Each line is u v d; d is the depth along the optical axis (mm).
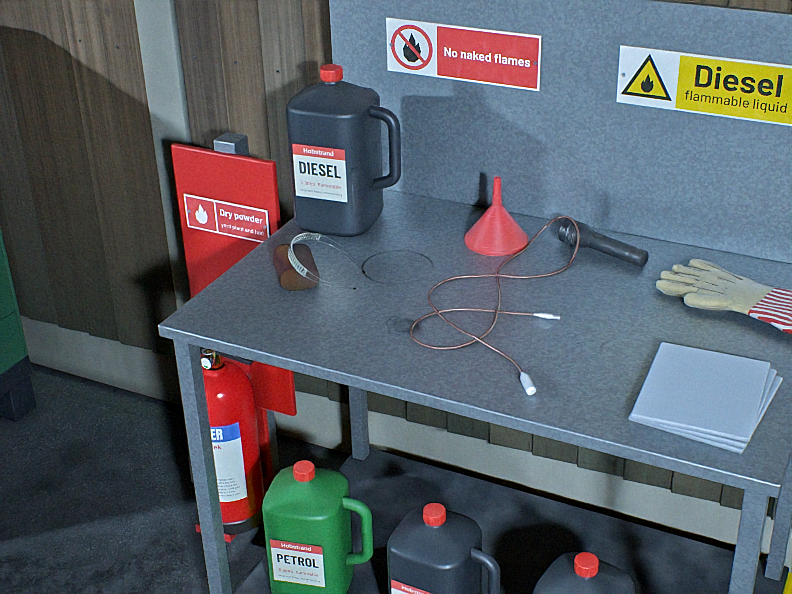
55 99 2760
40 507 2752
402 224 2162
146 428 3015
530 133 2098
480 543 2068
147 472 2857
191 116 2594
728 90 1897
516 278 1973
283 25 2378
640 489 2542
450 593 2013
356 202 2076
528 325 1840
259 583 2302
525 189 2157
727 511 2466
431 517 2011
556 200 2138
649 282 1949
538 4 1977
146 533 2663
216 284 1982
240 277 2001
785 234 1971
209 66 2513
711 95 1913
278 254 1976
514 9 2001
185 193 2365
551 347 1782
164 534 2658
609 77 1981
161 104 2616
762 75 1861
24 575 2554
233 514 2529
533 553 2356
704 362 1698
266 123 2519
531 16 1993
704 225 2030
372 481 2569
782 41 1825
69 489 2807
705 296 1855
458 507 2485
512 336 1813
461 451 2726
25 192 2965
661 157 2006
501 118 2110
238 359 2364
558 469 2620
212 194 2334
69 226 2941
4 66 2792
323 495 2135
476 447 2700
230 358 2373
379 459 2636
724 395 1624
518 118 2095
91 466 2883
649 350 1768
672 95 1943
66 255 3006
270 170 2238
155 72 2581
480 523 2439
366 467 2612
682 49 1902
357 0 2130
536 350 1776
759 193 1958
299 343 1811
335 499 2140
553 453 2584
